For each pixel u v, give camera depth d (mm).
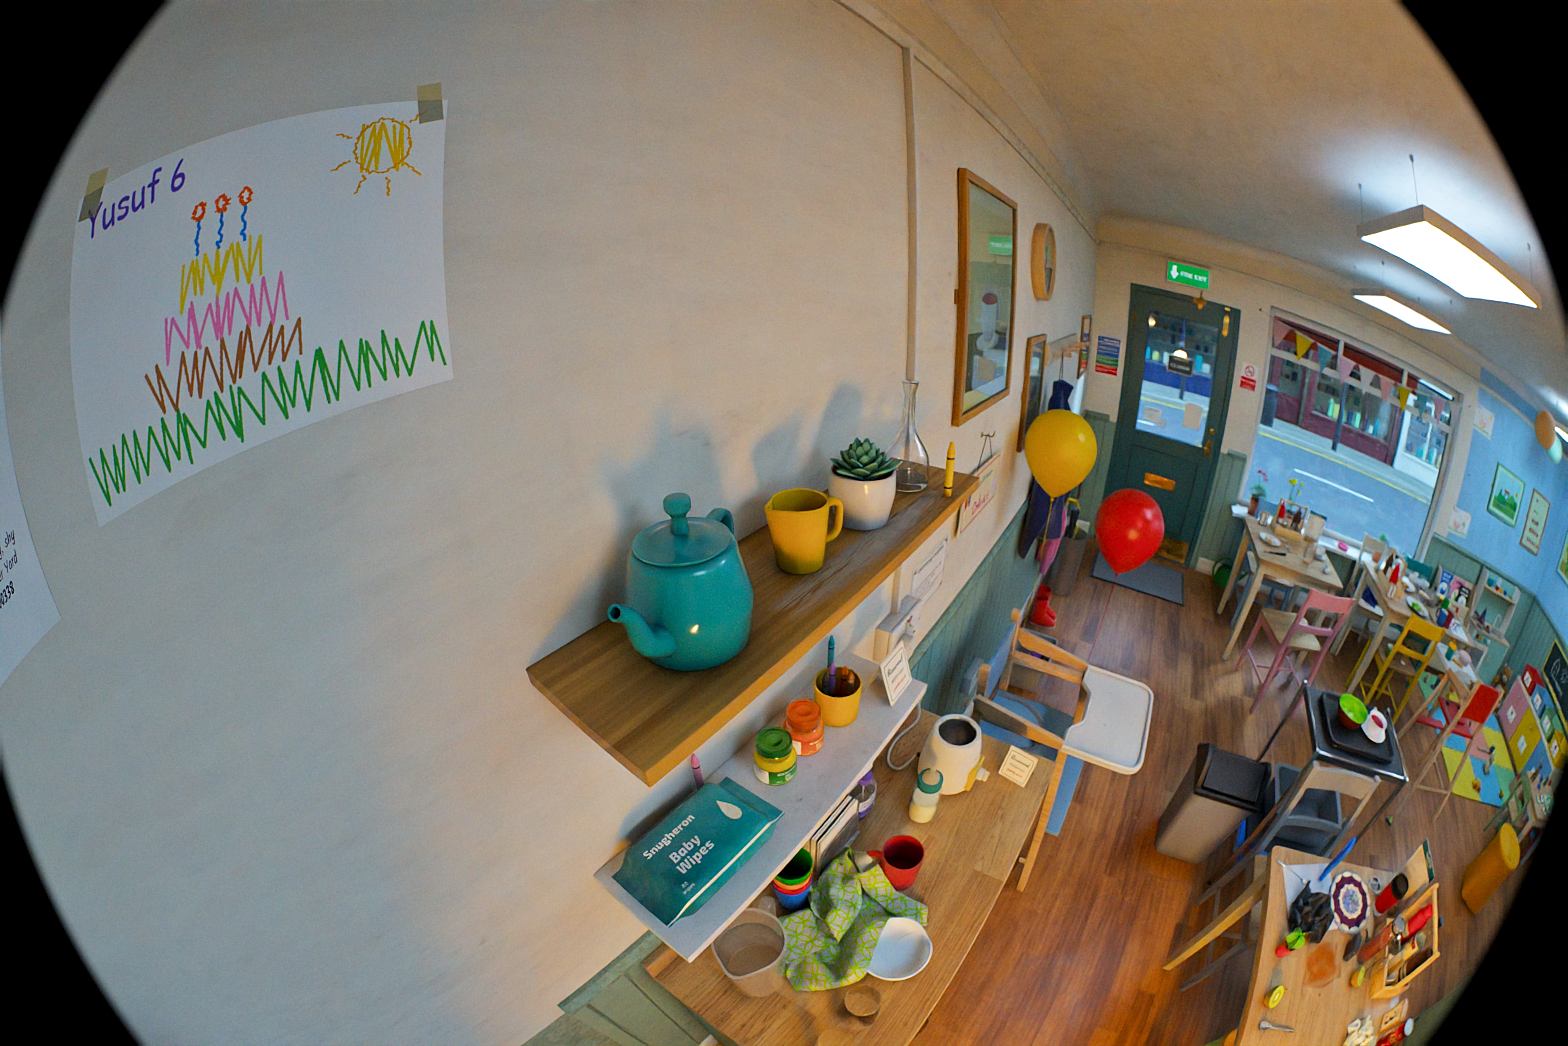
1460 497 1403
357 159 194
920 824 1014
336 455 257
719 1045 1130
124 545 124
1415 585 1650
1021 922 1452
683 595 391
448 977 379
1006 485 1738
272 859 221
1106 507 1488
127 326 95
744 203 482
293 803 246
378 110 187
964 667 1966
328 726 276
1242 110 671
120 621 121
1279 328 2360
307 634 258
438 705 360
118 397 103
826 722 791
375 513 291
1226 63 499
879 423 842
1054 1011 1099
